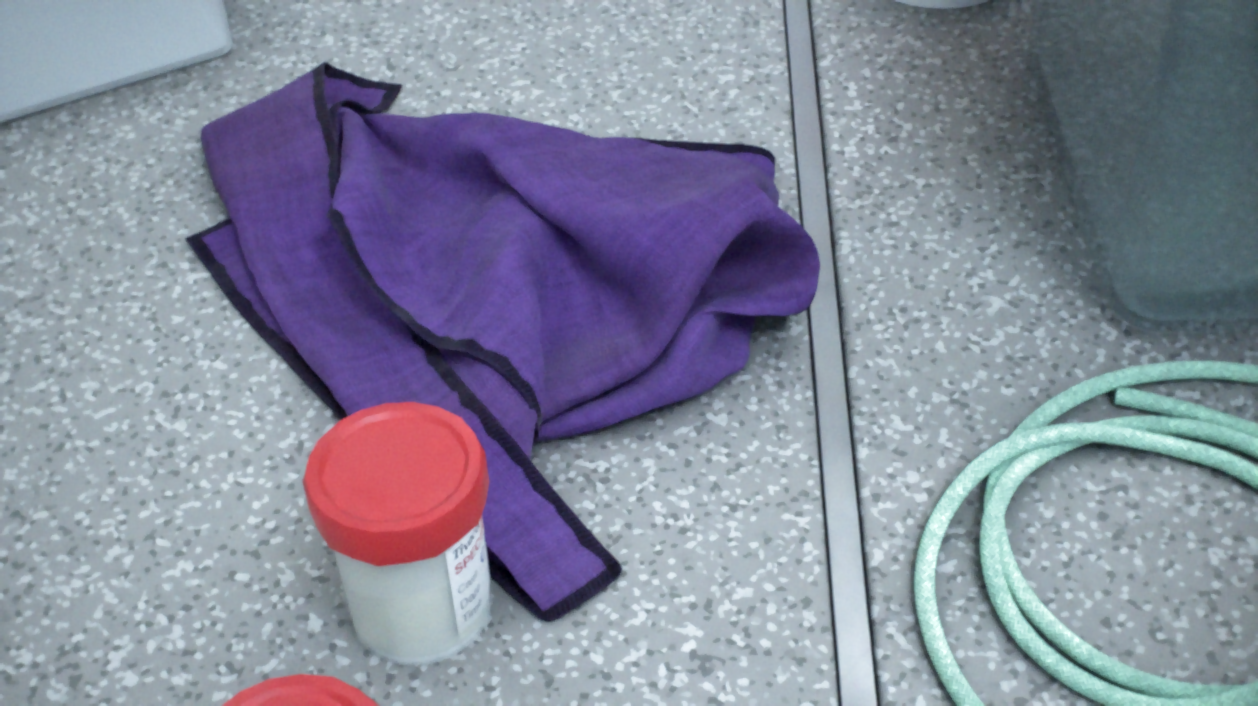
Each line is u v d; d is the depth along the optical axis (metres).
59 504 0.489
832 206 0.577
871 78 0.631
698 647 0.444
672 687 0.435
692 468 0.491
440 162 0.588
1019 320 0.532
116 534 0.480
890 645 0.443
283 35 0.666
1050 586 0.455
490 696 0.435
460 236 0.547
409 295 0.528
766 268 0.527
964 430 0.498
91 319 0.547
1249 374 0.504
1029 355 0.520
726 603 0.454
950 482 0.483
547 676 0.439
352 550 0.408
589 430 0.497
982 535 0.457
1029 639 0.436
